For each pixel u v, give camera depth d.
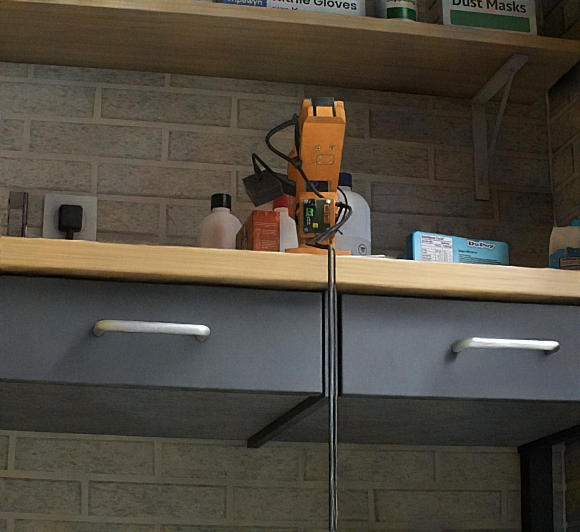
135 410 1.858
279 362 1.681
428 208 2.348
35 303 1.634
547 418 1.935
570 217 2.336
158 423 1.968
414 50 2.210
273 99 2.340
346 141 2.349
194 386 1.652
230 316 1.682
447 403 1.801
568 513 2.252
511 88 2.360
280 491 2.175
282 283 1.693
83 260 1.633
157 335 1.657
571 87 2.347
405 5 2.255
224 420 1.937
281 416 1.915
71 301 1.644
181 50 2.211
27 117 2.239
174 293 1.674
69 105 2.256
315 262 1.694
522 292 1.745
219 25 2.120
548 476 2.223
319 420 1.935
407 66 2.273
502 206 2.378
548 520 2.204
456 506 2.231
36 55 2.221
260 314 1.691
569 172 2.340
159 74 2.302
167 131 2.285
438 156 2.375
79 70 2.274
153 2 2.070
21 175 2.209
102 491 2.115
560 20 2.404
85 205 2.210
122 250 1.646
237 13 2.095
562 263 2.054
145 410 1.857
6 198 2.195
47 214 2.193
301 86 2.357
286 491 2.177
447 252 1.897
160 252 1.656
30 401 1.797
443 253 1.894
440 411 1.864
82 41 2.171
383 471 2.219
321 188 1.870
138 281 1.684
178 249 1.661
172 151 2.275
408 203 2.342
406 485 2.225
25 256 1.619
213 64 2.266
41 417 1.928
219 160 2.288
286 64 2.267
